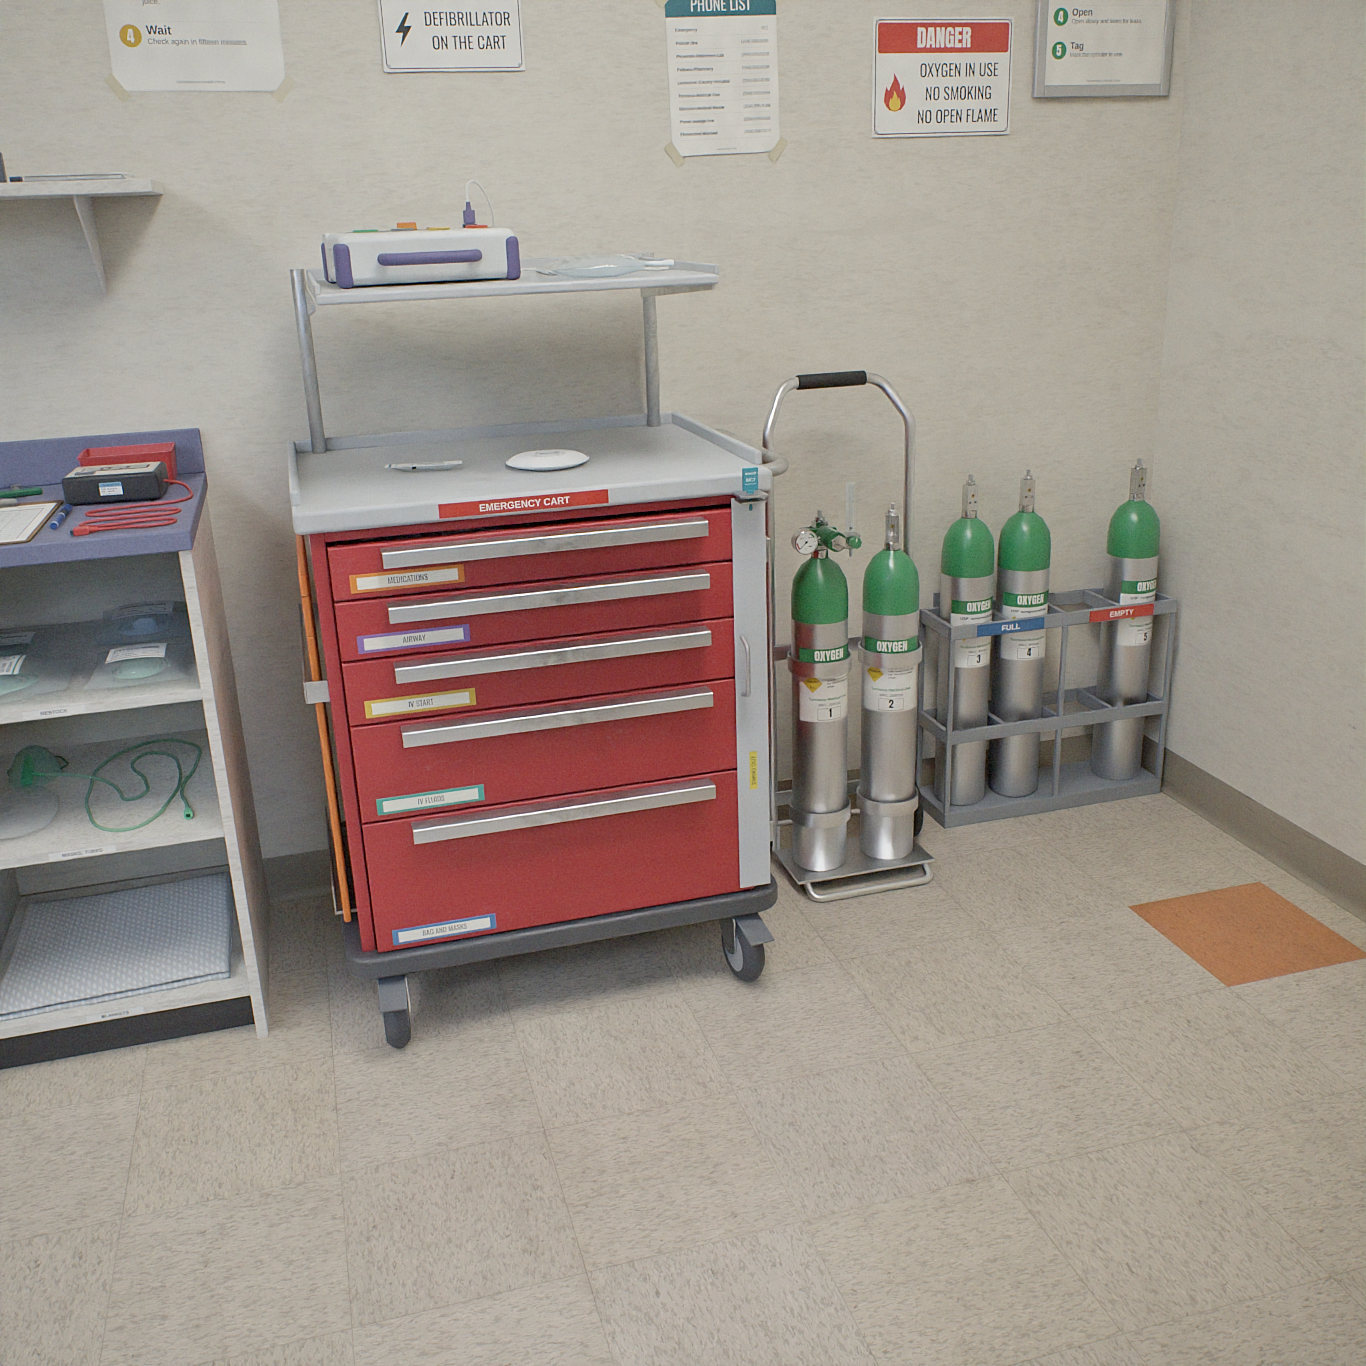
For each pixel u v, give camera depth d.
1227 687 2.875
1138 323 2.909
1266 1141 1.973
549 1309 1.720
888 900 2.690
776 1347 1.650
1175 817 2.999
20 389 2.352
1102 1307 1.691
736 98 2.529
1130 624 2.982
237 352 2.430
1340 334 2.442
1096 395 2.935
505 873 2.218
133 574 2.499
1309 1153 1.945
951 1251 1.790
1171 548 3.003
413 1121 2.087
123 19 2.222
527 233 2.504
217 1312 1.735
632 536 2.062
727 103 2.527
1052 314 2.847
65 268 2.313
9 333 2.320
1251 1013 2.279
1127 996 2.340
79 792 2.343
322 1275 1.789
